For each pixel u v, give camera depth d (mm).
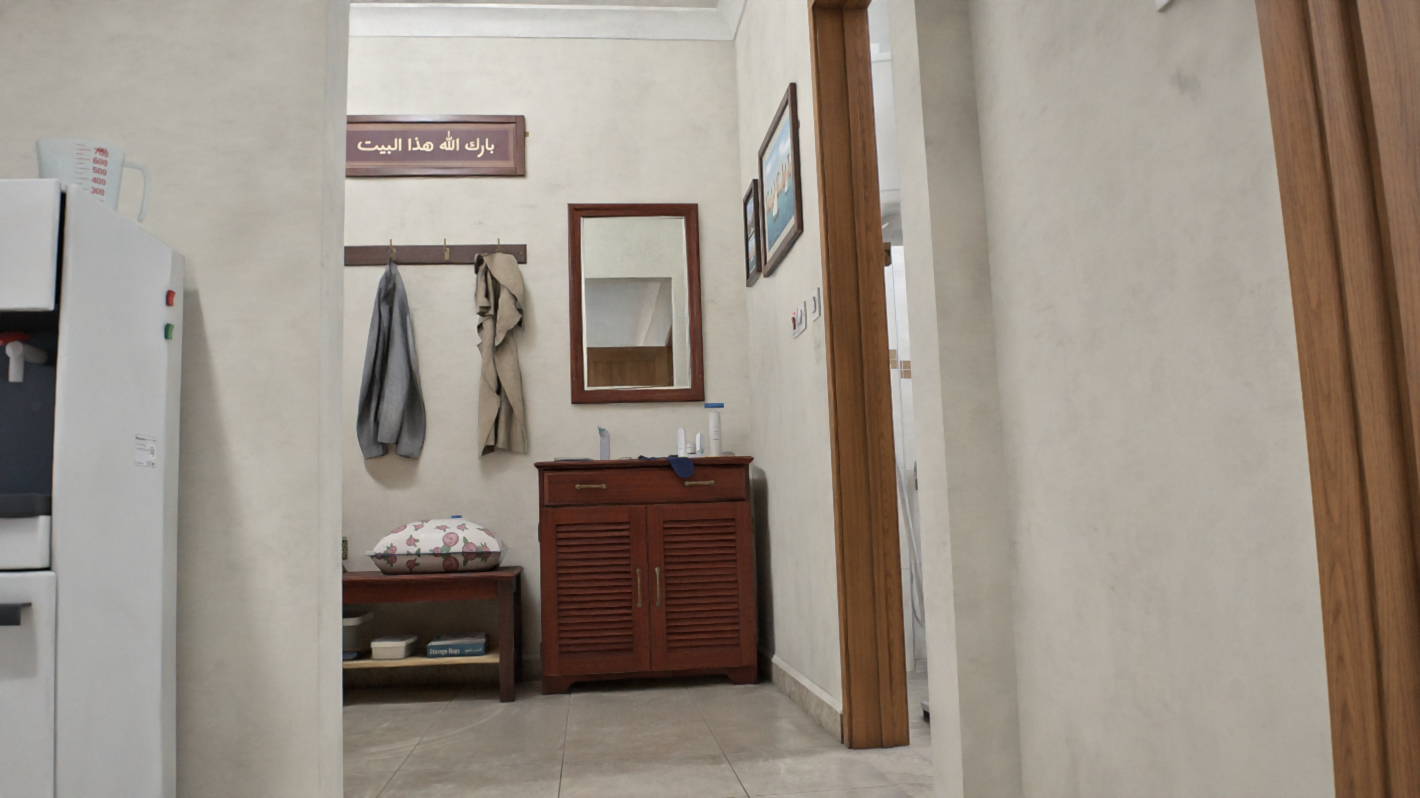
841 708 2744
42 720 1082
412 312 4154
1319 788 921
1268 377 993
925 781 2314
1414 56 922
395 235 4184
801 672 3315
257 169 1577
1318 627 924
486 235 4228
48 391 1243
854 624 2701
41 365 1245
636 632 3709
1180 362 1147
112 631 1247
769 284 3755
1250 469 1024
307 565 1514
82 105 1557
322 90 1604
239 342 1542
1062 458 1447
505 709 3405
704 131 4393
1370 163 901
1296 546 954
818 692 3017
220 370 1534
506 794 2327
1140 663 1242
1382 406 873
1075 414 1405
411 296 4162
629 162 4337
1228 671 1063
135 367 1336
